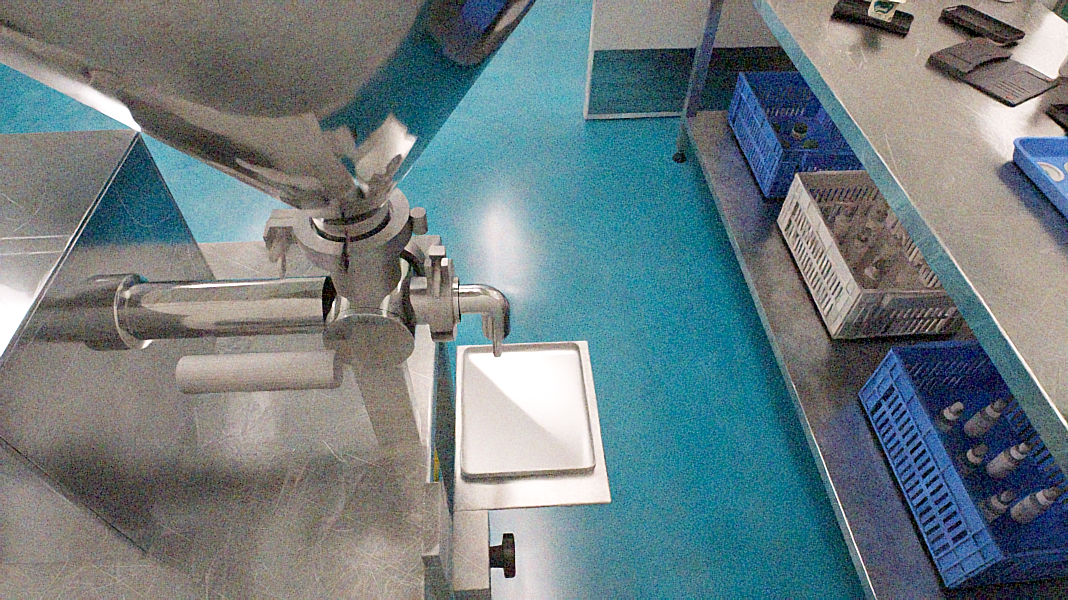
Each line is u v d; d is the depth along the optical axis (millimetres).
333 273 434
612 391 1534
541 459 601
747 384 1554
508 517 1321
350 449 568
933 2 1317
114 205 475
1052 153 941
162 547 505
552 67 2568
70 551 476
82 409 429
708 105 2305
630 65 2153
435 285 441
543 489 583
